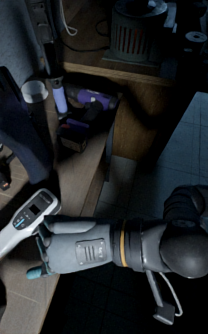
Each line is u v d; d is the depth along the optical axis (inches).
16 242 14.96
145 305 39.01
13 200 18.65
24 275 15.22
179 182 53.63
